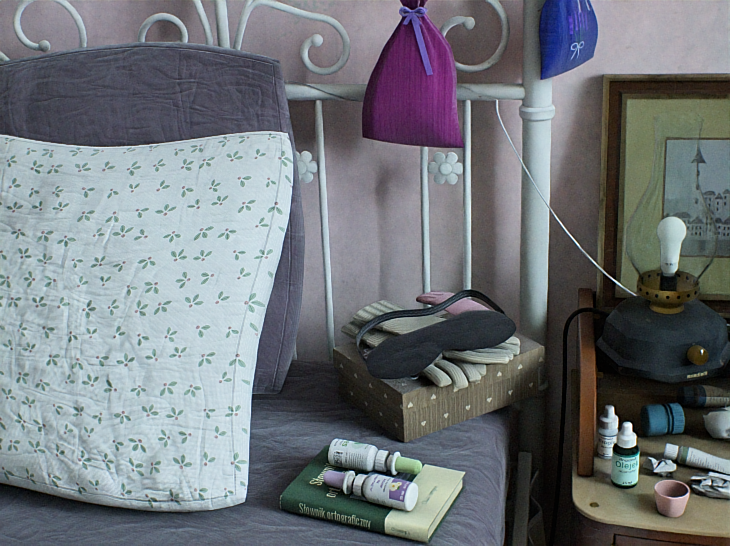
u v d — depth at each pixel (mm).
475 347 1420
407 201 1678
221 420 1298
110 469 1288
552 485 1817
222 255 1343
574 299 1694
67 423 1304
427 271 1657
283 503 1304
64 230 1349
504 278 1699
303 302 1764
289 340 1535
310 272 1743
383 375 1405
